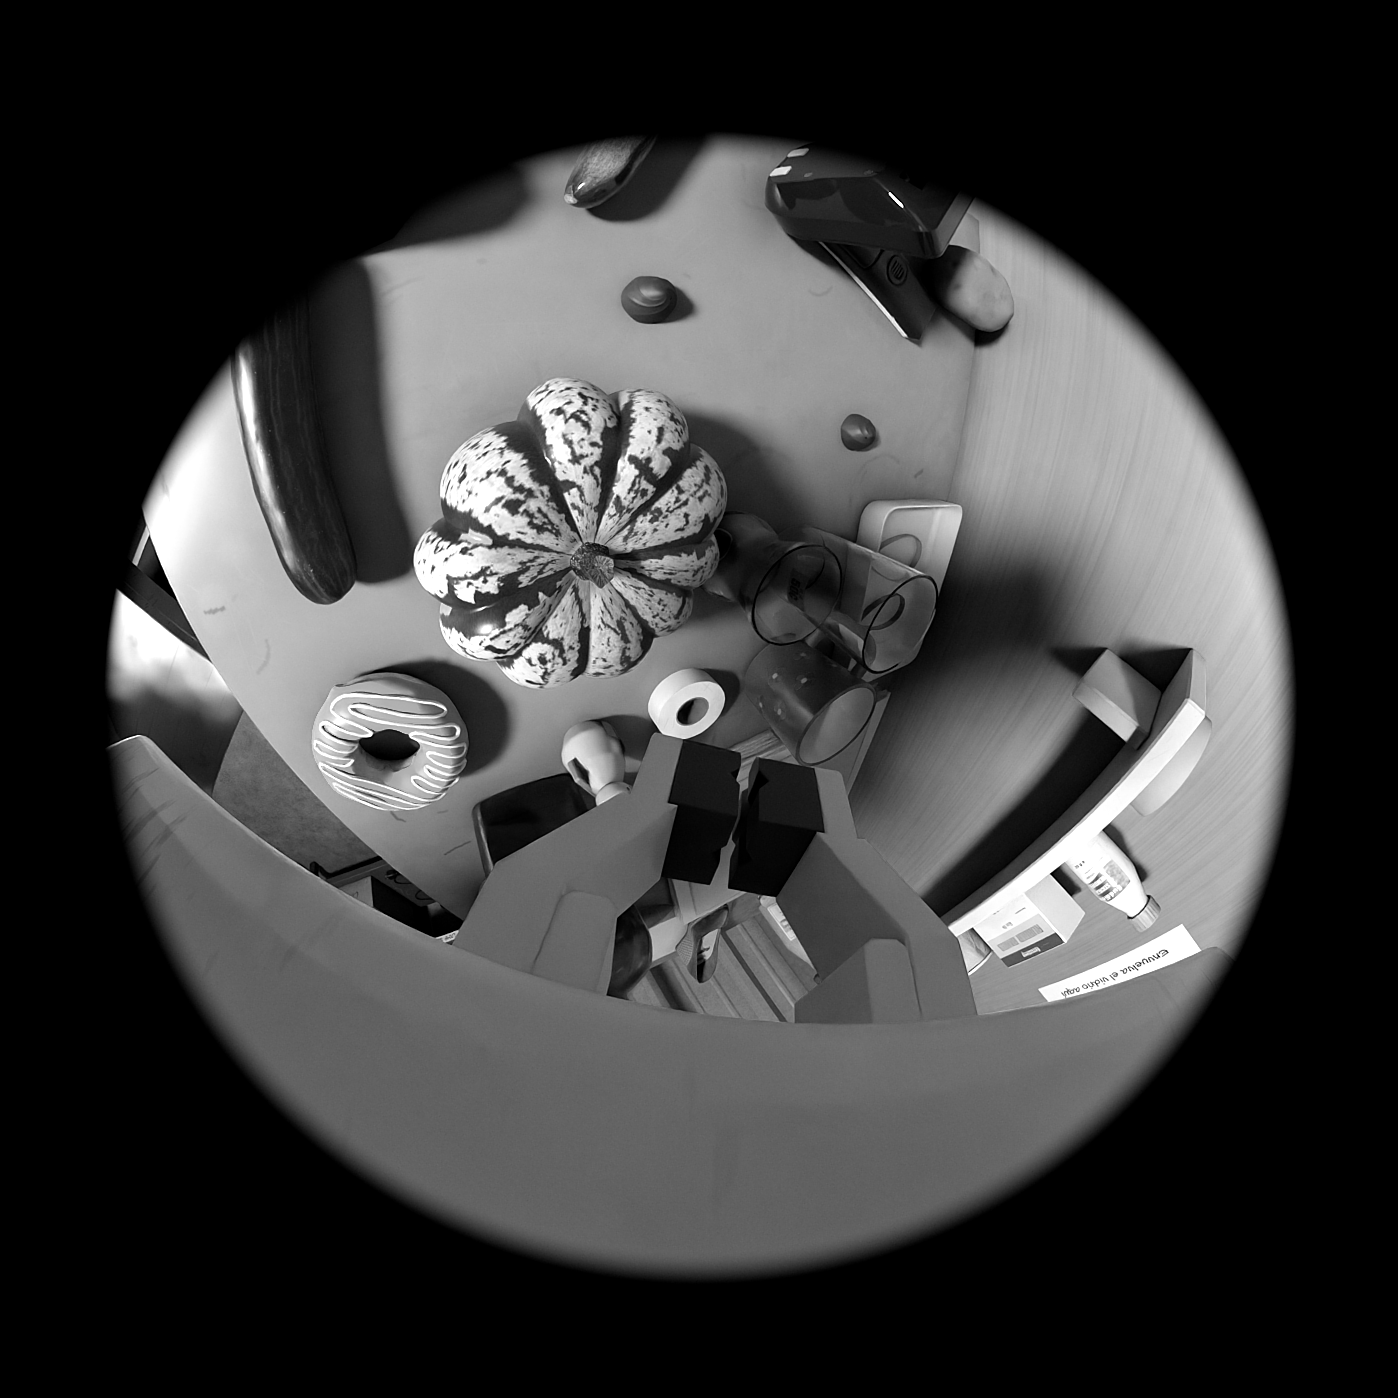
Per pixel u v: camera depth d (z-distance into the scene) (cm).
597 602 16.3
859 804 70.0
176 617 18.9
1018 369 21.6
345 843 118.4
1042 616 31.5
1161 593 19.5
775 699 32.9
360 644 18.5
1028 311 16.8
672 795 5.5
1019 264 13.8
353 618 17.4
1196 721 12.9
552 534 13.5
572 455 11.6
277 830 97.2
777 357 19.3
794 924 5.9
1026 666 35.0
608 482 13.1
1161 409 12.3
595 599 16.3
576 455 11.7
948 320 20.6
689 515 15.3
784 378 20.5
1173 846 21.7
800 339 18.8
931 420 27.5
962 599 39.5
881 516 28.9
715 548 18.2
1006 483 29.2
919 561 38.8
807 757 34.9
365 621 17.9
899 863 64.4
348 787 19.4
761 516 26.9
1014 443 26.3
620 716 32.5
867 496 30.2
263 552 12.3
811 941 5.5
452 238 7.6
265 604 13.7
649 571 16.6
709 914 72.6
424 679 22.0
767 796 5.9
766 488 25.6
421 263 7.9
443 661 22.1
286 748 18.5
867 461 27.7
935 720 49.1
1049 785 35.6
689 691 31.8
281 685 16.5
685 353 17.2
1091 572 25.2
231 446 8.1
